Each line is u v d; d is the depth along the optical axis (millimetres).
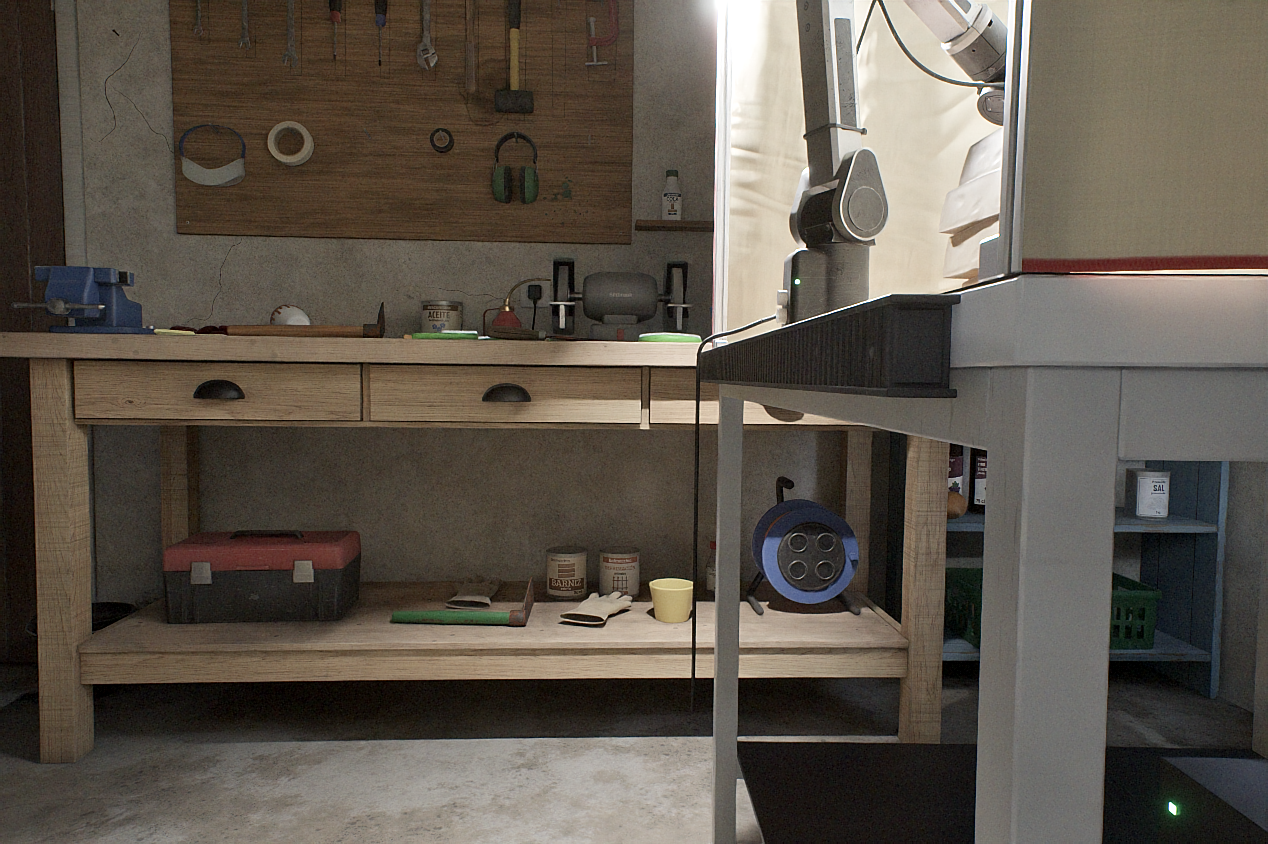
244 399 1798
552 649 1877
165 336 1728
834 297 876
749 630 1967
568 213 2385
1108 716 2132
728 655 1364
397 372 1810
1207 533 2274
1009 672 338
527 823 1584
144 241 2352
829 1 852
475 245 2396
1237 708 2204
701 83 2398
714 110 2405
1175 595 2394
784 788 1250
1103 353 314
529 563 2461
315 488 2417
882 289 1388
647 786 1730
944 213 600
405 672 1864
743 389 1091
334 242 2377
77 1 2306
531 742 1929
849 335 432
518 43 2312
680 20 2384
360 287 2388
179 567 1960
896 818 1171
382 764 1816
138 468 2391
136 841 1521
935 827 1150
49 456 1776
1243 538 2206
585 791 1706
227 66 2317
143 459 2390
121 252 2351
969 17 929
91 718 1874
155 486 2396
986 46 939
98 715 2068
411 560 2444
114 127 2330
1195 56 296
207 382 1790
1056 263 309
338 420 1844
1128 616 2388
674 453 2461
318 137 2340
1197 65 296
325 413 1808
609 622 2016
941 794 1241
